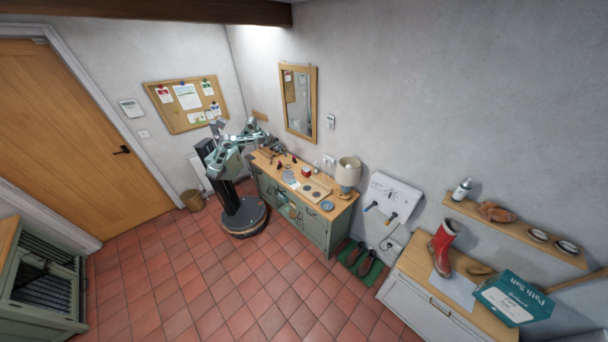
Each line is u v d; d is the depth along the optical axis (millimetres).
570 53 624
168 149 2137
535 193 855
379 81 1115
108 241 2155
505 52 721
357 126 1387
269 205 2630
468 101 868
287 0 1187
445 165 1076
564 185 778
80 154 1697
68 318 1397
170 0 877
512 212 954
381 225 1730
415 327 1424
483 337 984
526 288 864
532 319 830
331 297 1703
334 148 1684
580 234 814
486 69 779
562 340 1058
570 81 649
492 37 726
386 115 1185
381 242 1854
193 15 960
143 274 1858
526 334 1220
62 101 1495
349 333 1497
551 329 1093
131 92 1712
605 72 596
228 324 1539
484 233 1103
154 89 1807
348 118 1411
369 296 1712
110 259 1981
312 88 1493
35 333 1267
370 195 1513
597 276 812
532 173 830
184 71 1924
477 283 1100
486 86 803
